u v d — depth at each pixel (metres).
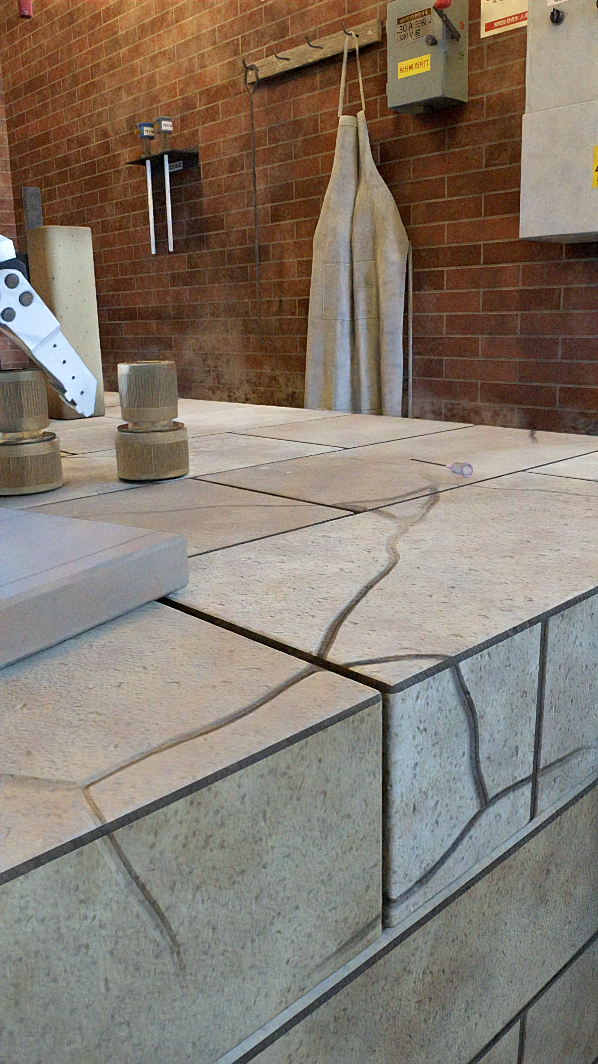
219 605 0.229
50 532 0.243
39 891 0.125
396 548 0.280
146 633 0.211
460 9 2.122
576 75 1.777
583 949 0.276
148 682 0.182
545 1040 0.268
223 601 0.232
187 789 0.143
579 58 1.765
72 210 3.762
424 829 0.196
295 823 0.163
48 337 0.363
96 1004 0.136
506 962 0.237
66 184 3.757
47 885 0.126
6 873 0.121
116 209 3.503
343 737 0.169
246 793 0.152
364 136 2.406
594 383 2.104
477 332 2.328
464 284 2.328
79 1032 0.135
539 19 1.811
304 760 0.162
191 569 0.262
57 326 0.360
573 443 0.489
